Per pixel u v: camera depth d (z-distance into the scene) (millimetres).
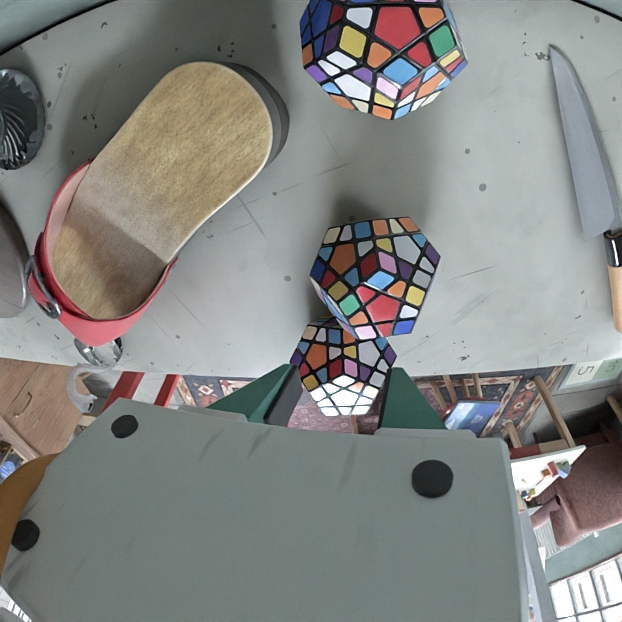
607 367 1627
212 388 1778
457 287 255
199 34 155
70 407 1408
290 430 56
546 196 204
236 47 161
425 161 199
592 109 161
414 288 174
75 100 173
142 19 146
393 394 93
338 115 185
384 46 107
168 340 302
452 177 204
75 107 176
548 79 156
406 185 210
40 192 213
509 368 311
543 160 189
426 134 189
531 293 255
